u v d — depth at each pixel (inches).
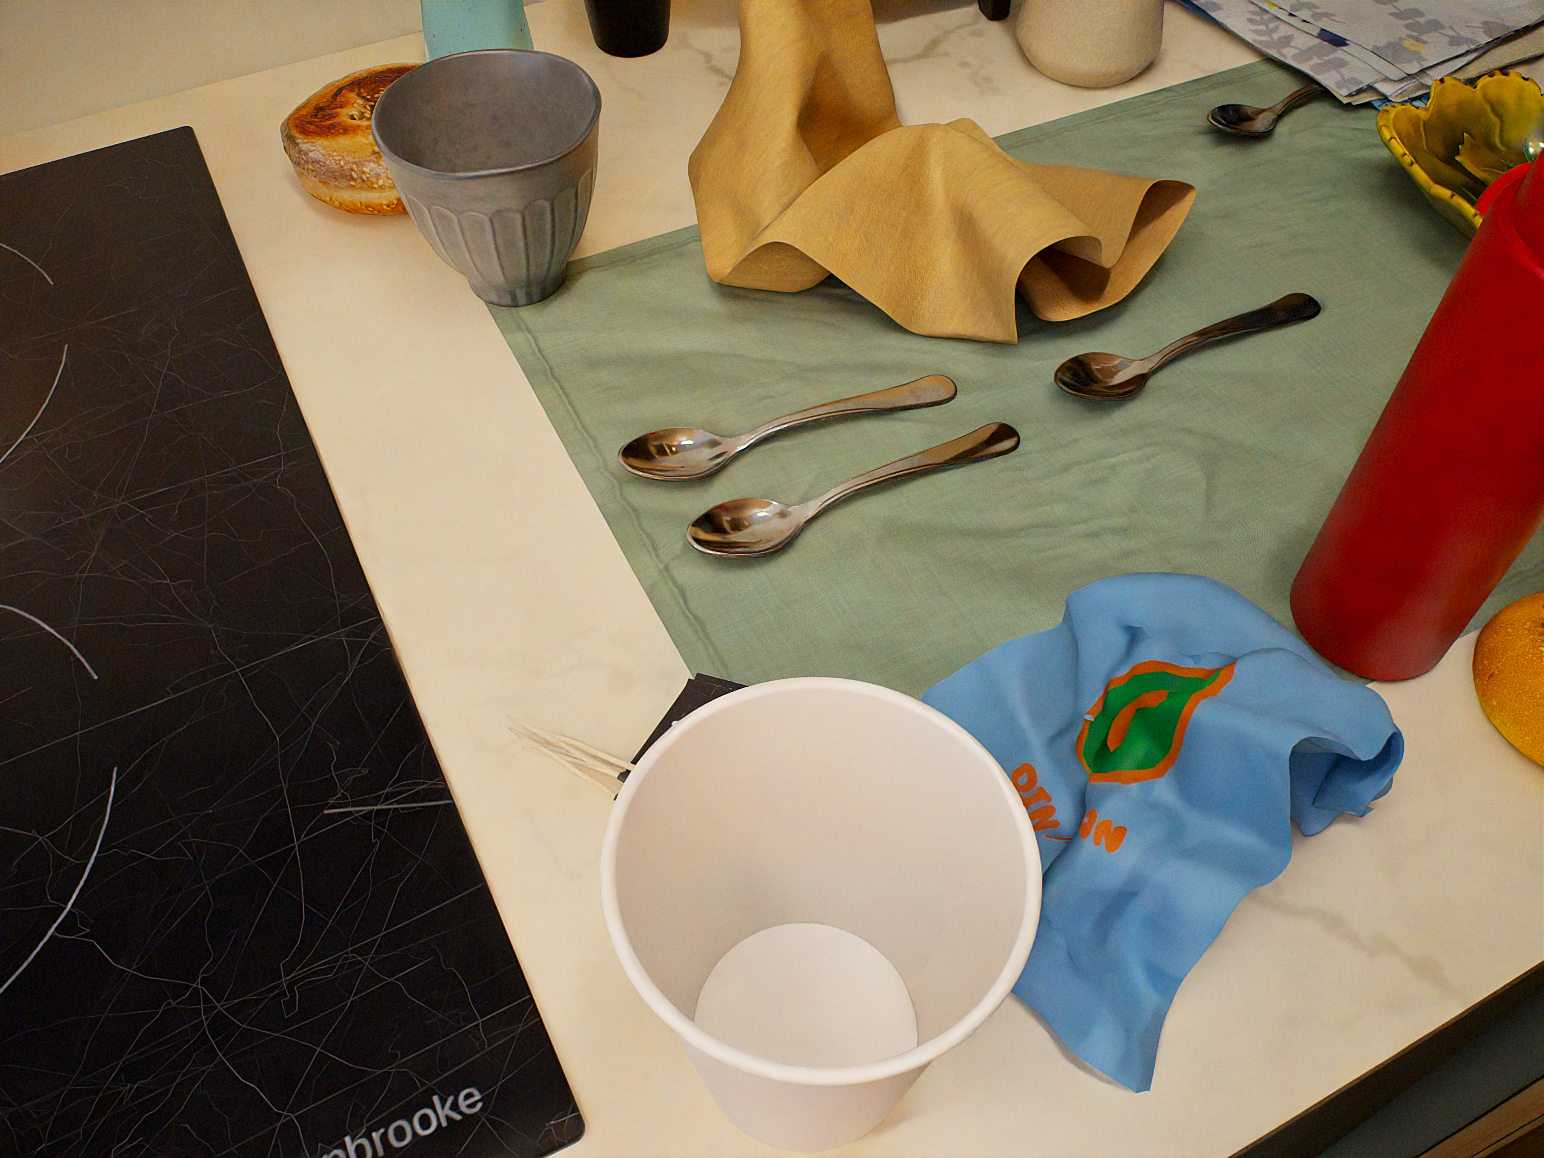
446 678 16.59
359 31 25.97
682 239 22.17
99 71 24.17
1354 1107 29.53
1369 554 15.25
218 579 17.36
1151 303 21.24
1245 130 24.25
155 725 15.93
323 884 14.65
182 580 17.35
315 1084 13.26
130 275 21.34
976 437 19.11
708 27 26.65
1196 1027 13.86
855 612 17.26
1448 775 15.80
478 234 18.96
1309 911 14.69
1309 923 14.60
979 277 19.75
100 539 17.79
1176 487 18.70
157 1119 13.01
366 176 21.57
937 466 18.60
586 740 16.04
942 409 19.63
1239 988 14.13
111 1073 13.29
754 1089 10.51
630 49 25.64
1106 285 20.69
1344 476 18.87
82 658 16.53
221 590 17.25
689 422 19.43
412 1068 13.38
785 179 20.38
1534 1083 32.63
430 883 14.67
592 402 19.68
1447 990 14.11
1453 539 14.32
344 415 19.53
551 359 20.27
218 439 18.99
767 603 17.33
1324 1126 29.27
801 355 20.37
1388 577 15.20
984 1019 9.51
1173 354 20.06
